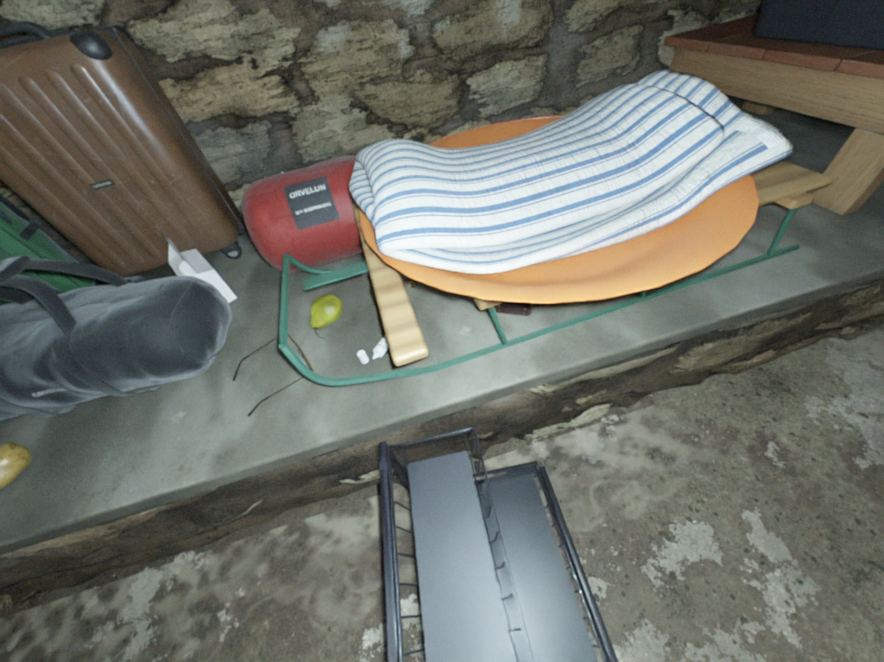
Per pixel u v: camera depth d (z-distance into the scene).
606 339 0.622
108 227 0.834
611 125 0.574
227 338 0.781
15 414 0.651
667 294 0.673
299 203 0.772
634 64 1.225
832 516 0.627
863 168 0.698
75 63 0.638
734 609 0.564
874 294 0.734
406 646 0.593
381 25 0.977
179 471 0.570
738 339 0.718
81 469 0.601
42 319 0.619
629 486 0.710
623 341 0.613
